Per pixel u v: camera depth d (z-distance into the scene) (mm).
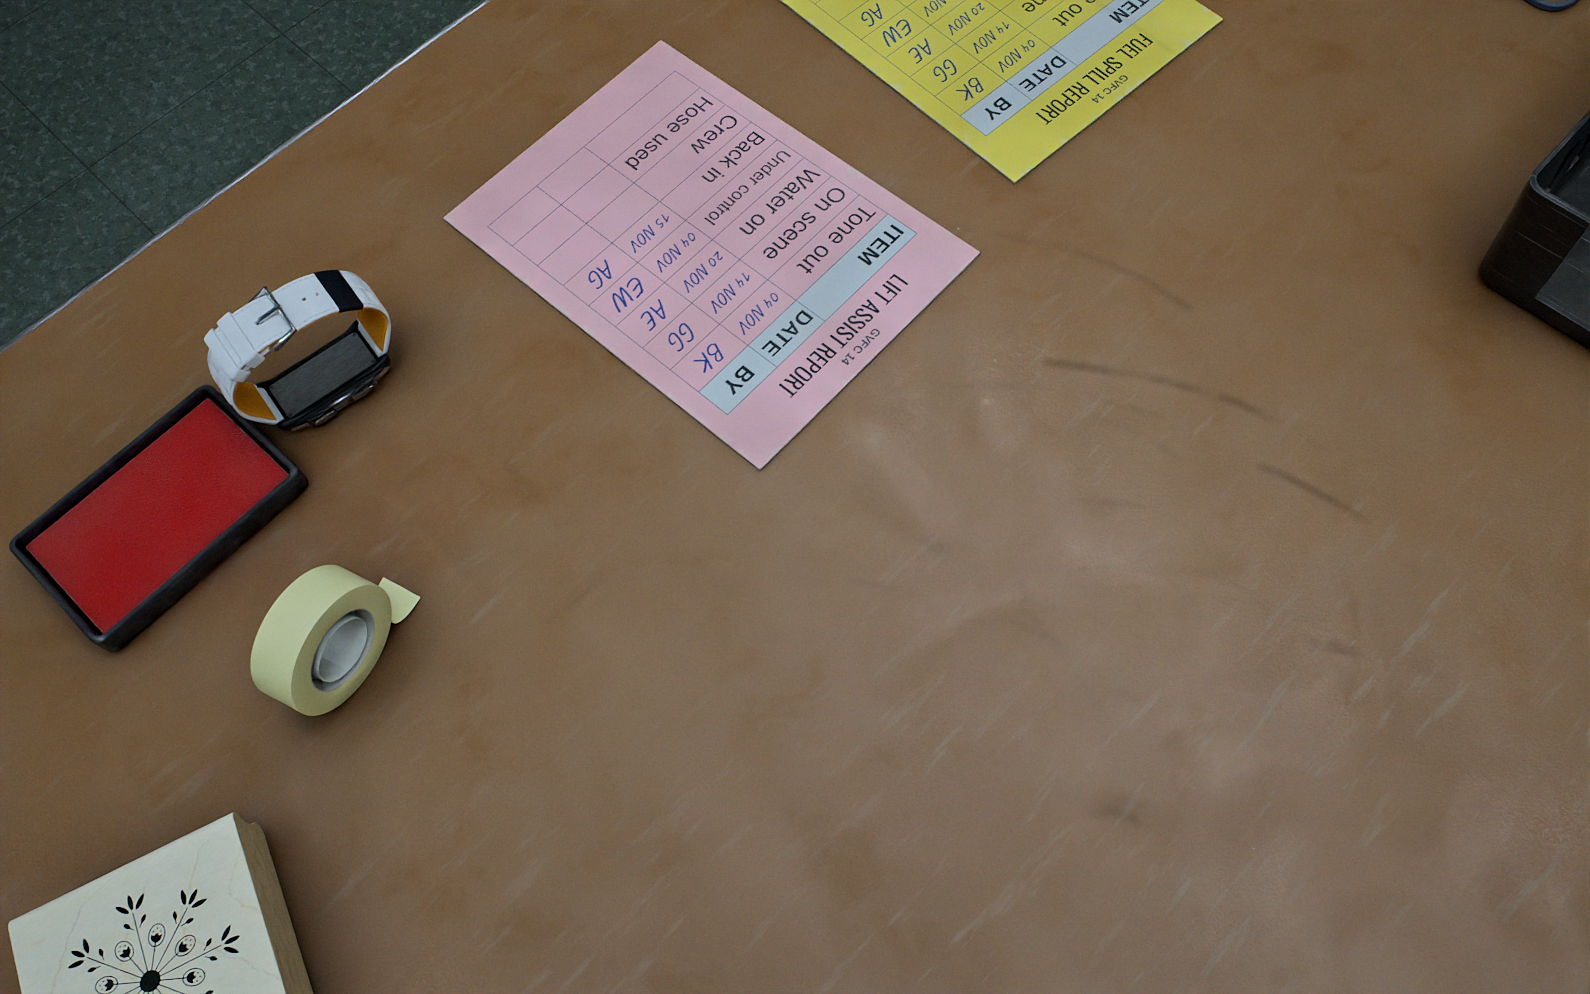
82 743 514
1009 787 485
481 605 530
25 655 532
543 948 469
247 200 632
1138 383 558
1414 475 531
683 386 569
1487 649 497
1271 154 608
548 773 497
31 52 1732
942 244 594
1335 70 628
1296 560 518
